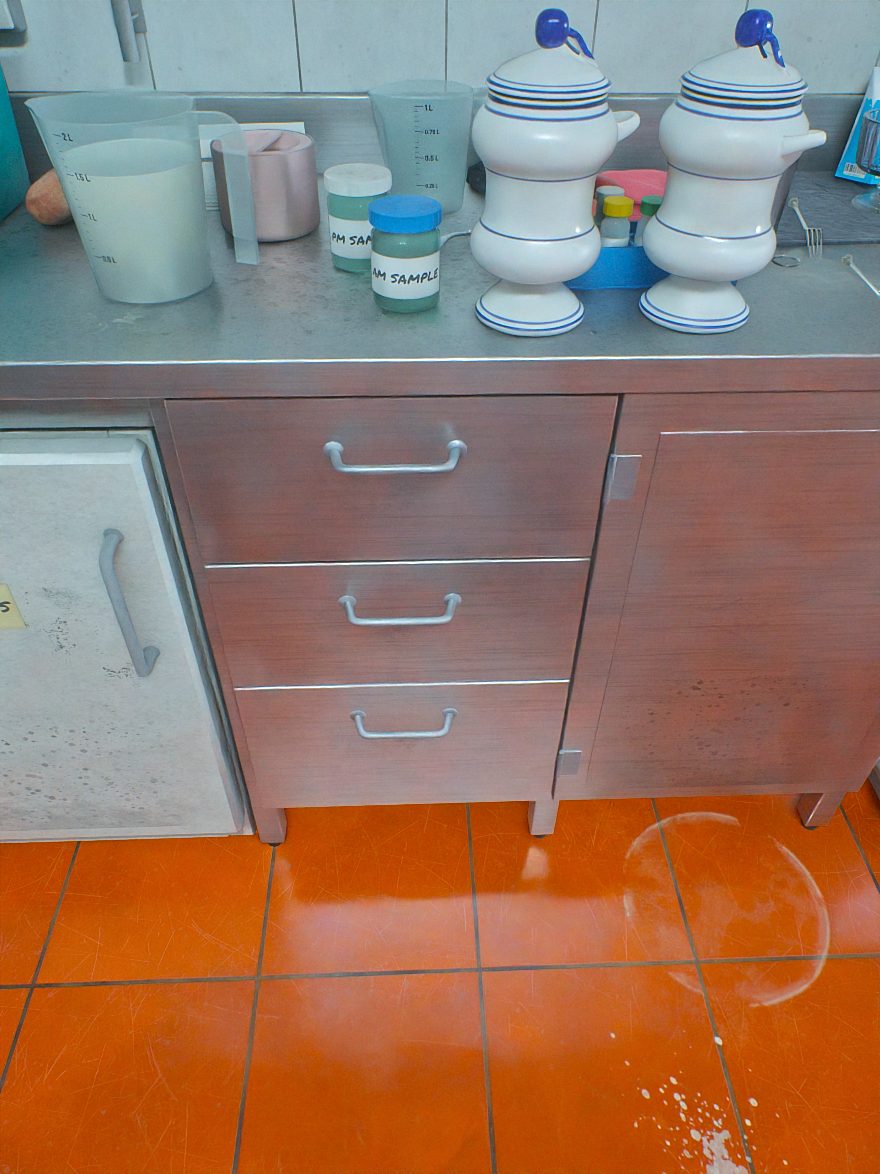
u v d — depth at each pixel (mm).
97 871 1348
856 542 951
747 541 943
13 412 825
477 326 819
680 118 711
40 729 1094
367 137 1165
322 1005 1195
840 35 1121
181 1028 1170
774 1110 1101
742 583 987
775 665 1088
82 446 832
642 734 1176
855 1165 1056
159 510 890
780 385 801
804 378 797
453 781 1236
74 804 1211
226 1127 1080
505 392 794
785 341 801
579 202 733
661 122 738
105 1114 1090
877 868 1366
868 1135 1081
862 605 1020
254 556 930
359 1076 1126
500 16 1091
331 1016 1184
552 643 1045
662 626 1030
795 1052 1155
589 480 879
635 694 1116
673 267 775
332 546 925
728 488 892
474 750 1187
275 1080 1122
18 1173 1041
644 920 1295
